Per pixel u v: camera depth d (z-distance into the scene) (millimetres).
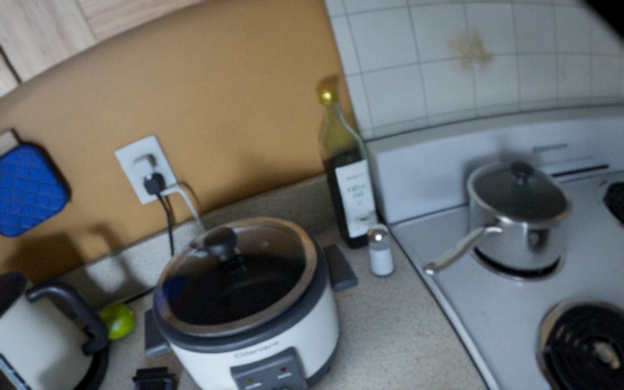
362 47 552
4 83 277
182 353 565
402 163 667
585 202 660
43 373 685
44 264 795
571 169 678
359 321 667
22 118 567
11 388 842
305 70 588
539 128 608
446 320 620
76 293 637
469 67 575
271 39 541
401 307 657
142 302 849
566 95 599
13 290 613
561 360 515
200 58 553
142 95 586
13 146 588
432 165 673
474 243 556
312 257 534
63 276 815
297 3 494
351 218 698
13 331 622
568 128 602
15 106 547
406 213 750
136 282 848
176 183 718
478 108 641
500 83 596
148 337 612
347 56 565
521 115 629
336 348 611
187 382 703
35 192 653
